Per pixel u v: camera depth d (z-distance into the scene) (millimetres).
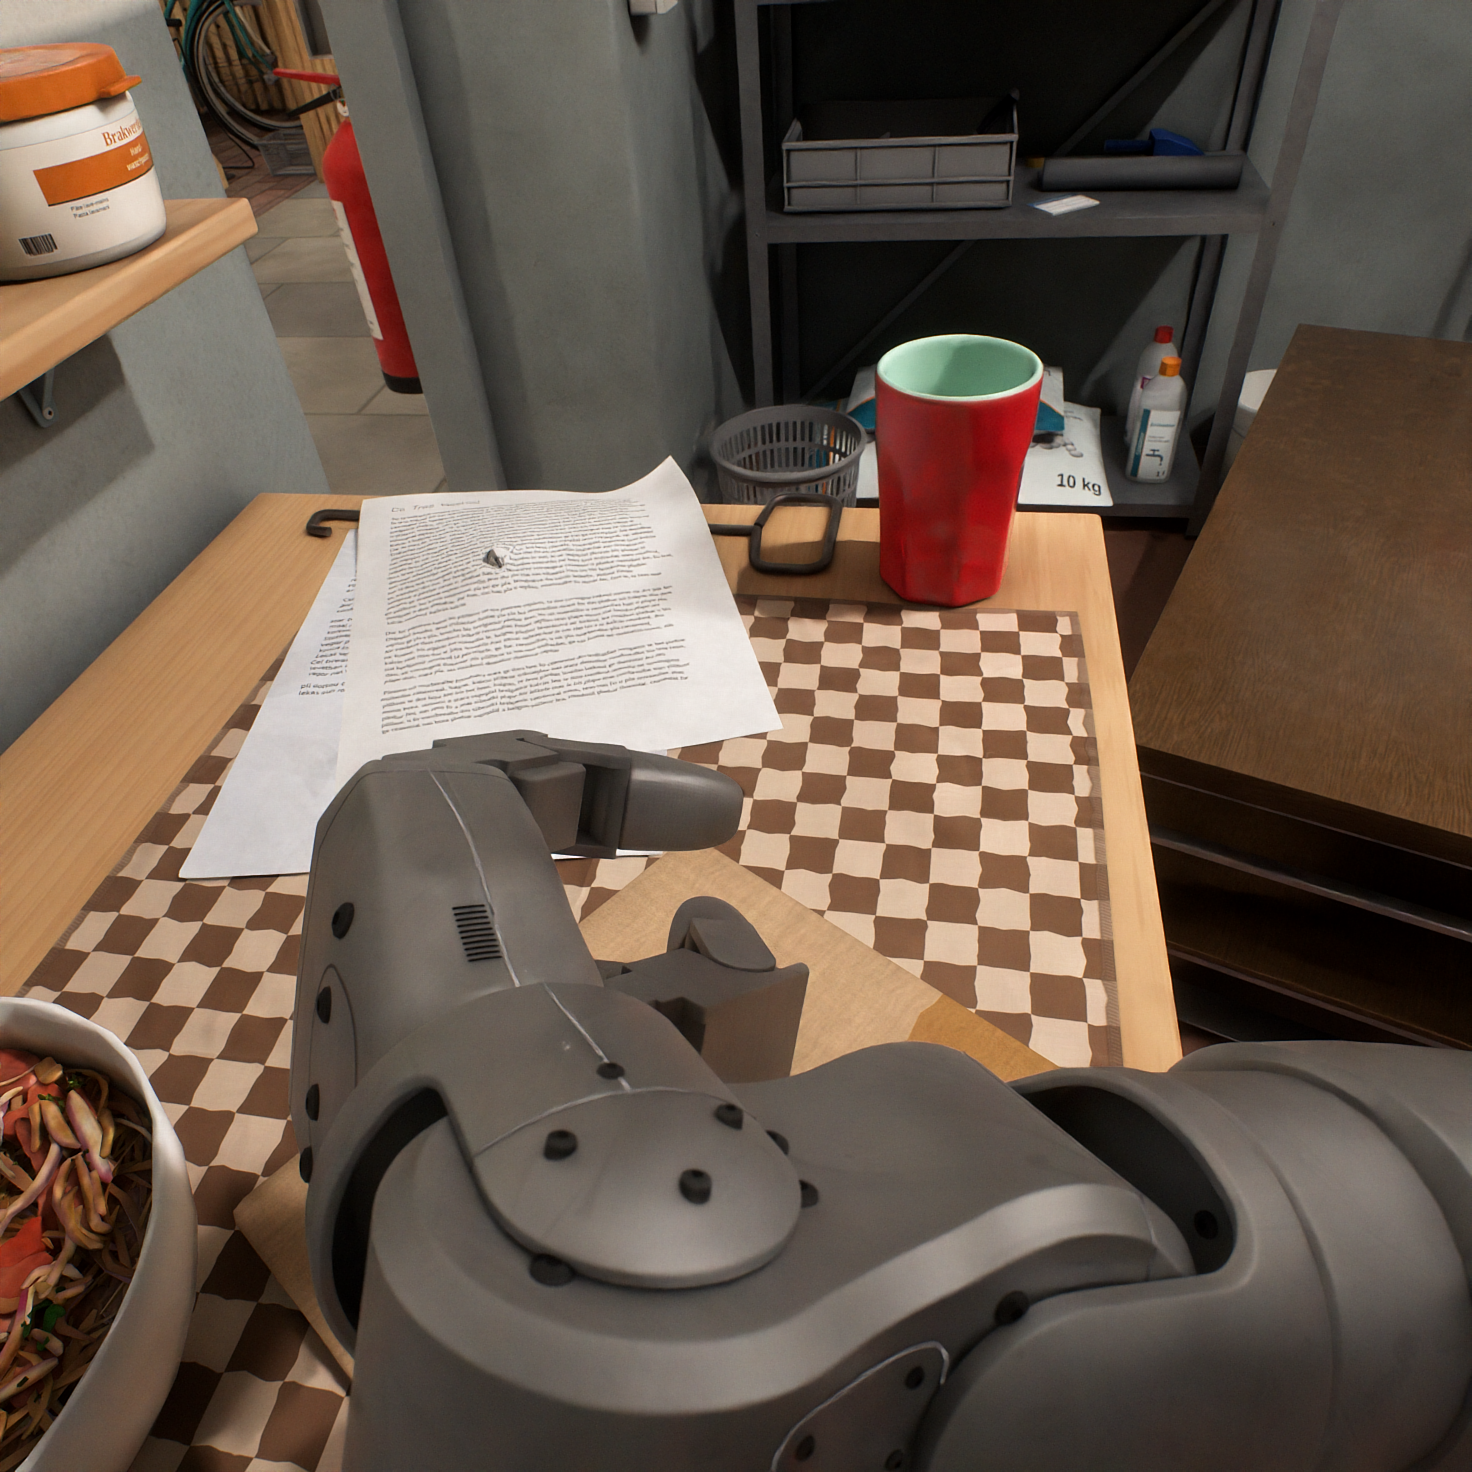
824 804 471
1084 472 2140
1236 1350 126
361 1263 151
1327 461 1516
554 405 1861
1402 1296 141
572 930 177
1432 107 1981
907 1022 381
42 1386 256
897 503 547
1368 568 1318
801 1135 136
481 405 1852
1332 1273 137
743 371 2537
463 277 1738
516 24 1485
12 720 564
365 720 537
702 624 578
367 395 3045
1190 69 2006
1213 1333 125
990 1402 115
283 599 631
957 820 458
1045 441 2176
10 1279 272
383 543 660
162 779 518
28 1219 288
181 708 559
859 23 2051
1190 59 1996
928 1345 115
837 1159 132
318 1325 318
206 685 573
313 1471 294
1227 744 1106
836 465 1893
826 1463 108
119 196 469
